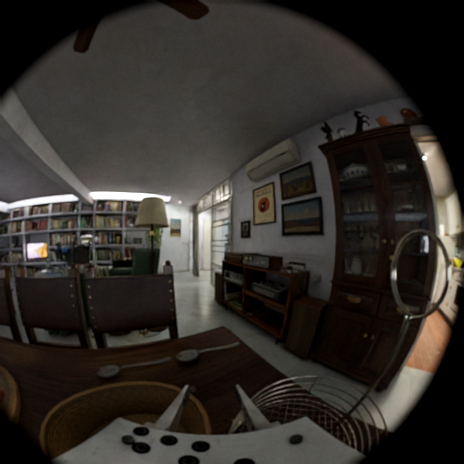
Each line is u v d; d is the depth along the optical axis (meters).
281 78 0.475
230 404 0.163
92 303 0.385
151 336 1.318
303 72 0.328
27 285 0.260
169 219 4.596
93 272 0.405
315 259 1.178
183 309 2.038
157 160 1.922
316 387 0.544
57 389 0.092
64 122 0.608
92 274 0.402
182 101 0.858
